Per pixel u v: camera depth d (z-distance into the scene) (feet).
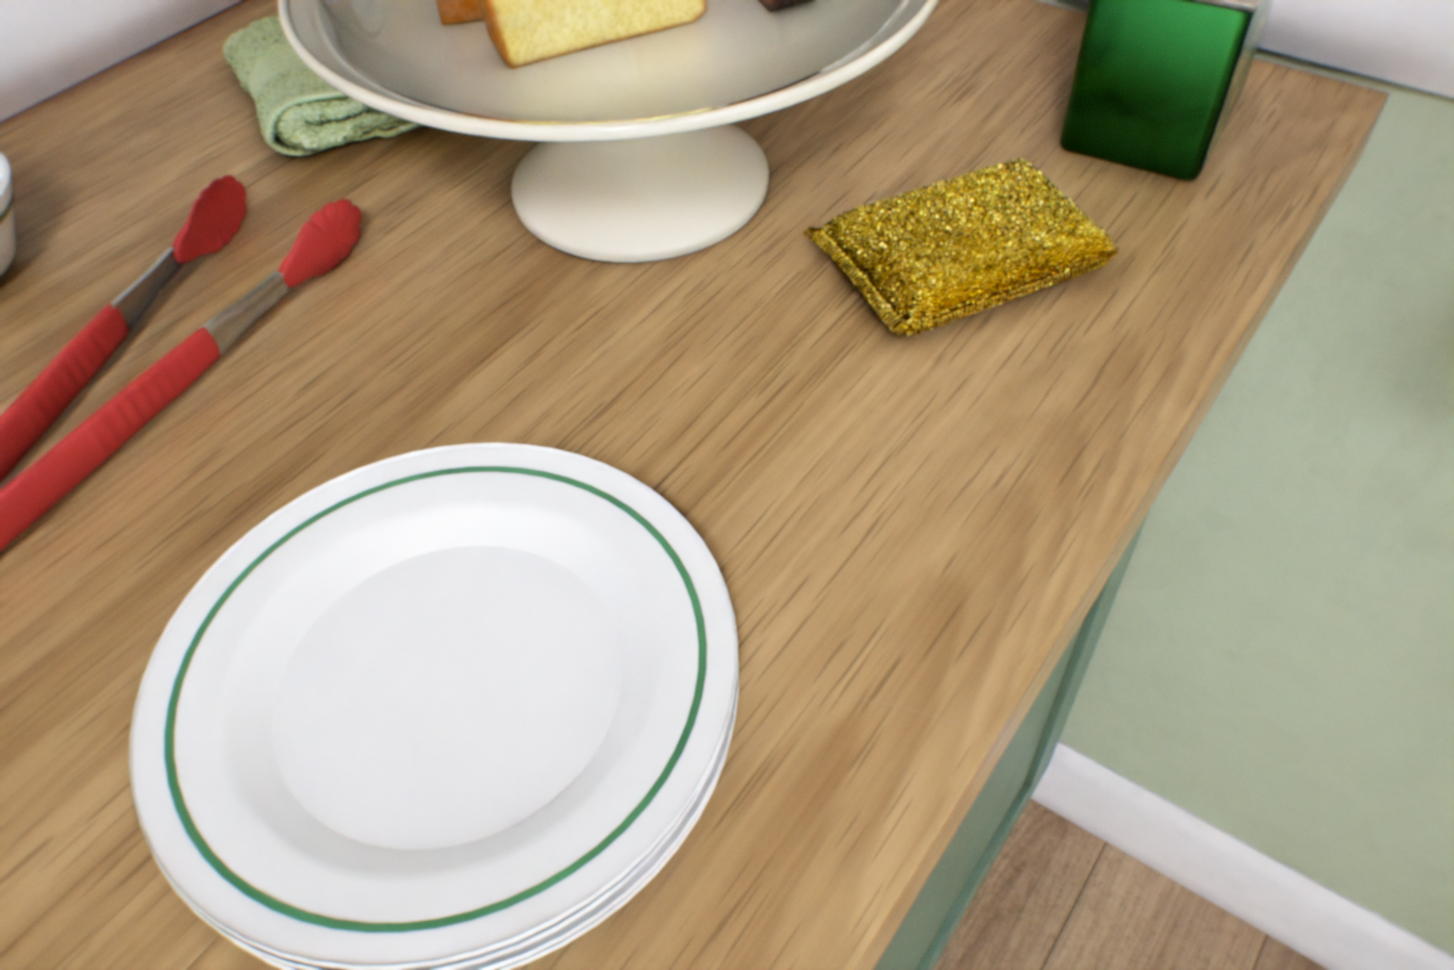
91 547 1.363
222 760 1.048
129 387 1.432
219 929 0.946
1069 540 1.316
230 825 1.001
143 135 1.982
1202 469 2.784
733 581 1.295
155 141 1.967
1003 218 1.628
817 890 1.055
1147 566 3.121
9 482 1.439
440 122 1.272
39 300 1.684
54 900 1.075
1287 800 3.418
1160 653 3.327
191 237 1.678
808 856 1.077
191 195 1.853
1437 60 1.861
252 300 1.566
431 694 1.122
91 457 1.408
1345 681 2.959
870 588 1.281
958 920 3.527
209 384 1.548
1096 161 1.823
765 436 1.445
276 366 1.567
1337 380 2.408
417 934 0.924
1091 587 1.301
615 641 1.152
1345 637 2.861
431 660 1.149
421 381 1.536
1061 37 2.092
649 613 1.140
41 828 1.124
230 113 2.020
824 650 1.229
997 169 1.712
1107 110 1.756
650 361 1.546
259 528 1.222
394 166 1.888
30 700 1.223
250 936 0.926
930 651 1.223
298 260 1.623
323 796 1.054
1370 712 2.978
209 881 0.962
